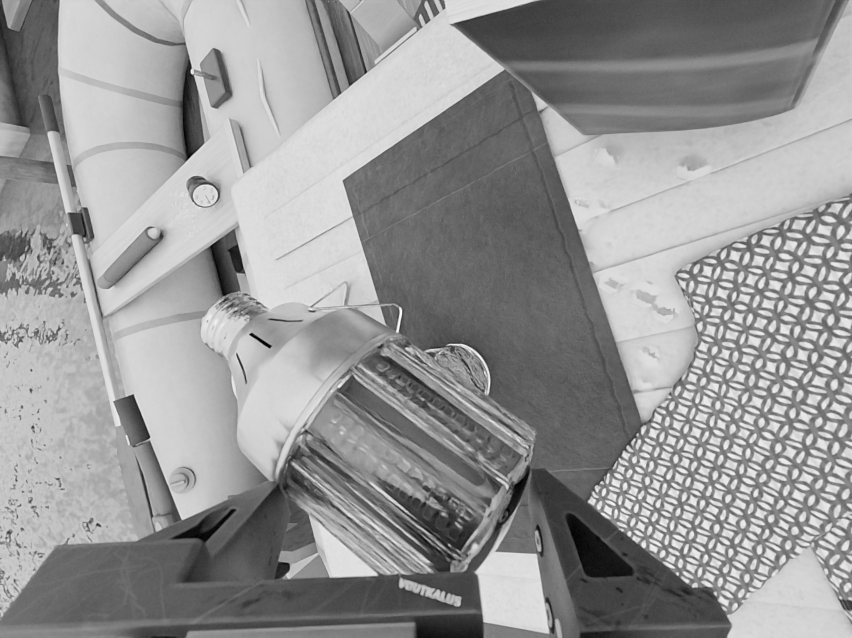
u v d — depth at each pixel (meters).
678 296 0.270
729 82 0.188
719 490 0.263
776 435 0.241
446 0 0.147
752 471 0.252
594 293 0.295
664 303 0.275
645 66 0.174
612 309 0.293
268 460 0.131
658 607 0.096
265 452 0.130
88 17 1.197
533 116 0.307
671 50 0.160
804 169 0.233
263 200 0.497
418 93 0.365
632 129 0.266
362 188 0.403
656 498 0.282
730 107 0.218
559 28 0.147
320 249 0.452
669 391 0.278
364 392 0.134
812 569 0.246
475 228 0.341
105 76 1.287
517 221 0.321
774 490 0.246
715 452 0.263
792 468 0.239
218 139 0.878
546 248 0.311
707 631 0.093
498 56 0.173
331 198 0.431
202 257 1.429
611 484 0.298
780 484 0.243
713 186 0.257
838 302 0.222
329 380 0.127
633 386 0.293
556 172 0.302
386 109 0.386
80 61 1.270
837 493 0.229
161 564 0.085
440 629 0.077
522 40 0.158
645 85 0.194
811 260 0.225
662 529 0.282
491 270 0.337
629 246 0.285
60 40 1.281
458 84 0.343
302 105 0.879
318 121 0.435
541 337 0.320
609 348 0.294
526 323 0.325
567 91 0.208
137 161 1.346
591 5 0.132
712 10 0.135
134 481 1.251
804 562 0.248
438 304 0.368
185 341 1.308
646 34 0.149
